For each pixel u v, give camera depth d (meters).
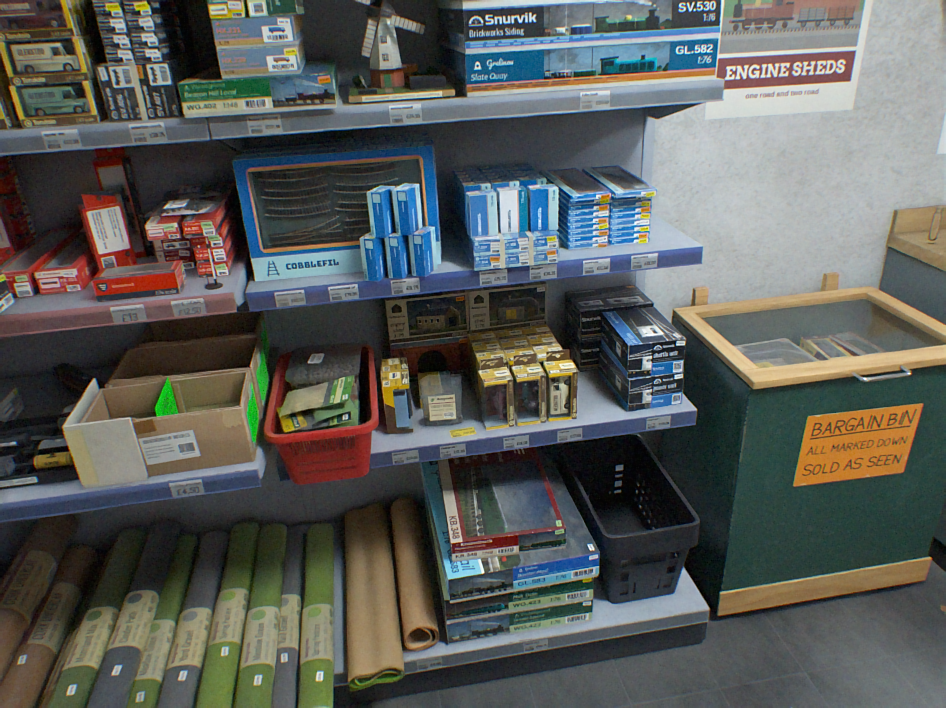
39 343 1.807
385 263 1.517
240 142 1.618
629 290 1.965
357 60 1.646
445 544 1.729
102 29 1.231
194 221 1.390
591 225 1.607
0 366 1.815
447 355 1.914
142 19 1.234
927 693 1.719
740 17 1.774
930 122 1.982
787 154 1.953
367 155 1.457
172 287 1.377
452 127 1.746
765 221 2.029
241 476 1.411
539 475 1.859
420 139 1.531
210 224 1.396
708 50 1.404
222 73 1.284
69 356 1.834
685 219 1.986
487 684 1.800
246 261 1.561
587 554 1.676
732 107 1.869
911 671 1.776
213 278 1.456
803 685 1.755
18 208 1.604
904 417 1.734
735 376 1.681
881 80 1.906
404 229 1.466
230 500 2.100
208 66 1.601
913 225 2.095
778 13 1.785
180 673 1.569
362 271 1.562
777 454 1.720
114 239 1.455
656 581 1.813
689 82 1.422
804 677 1.775
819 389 1.655
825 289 2.083
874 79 1.902
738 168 1.947
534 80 1.372
